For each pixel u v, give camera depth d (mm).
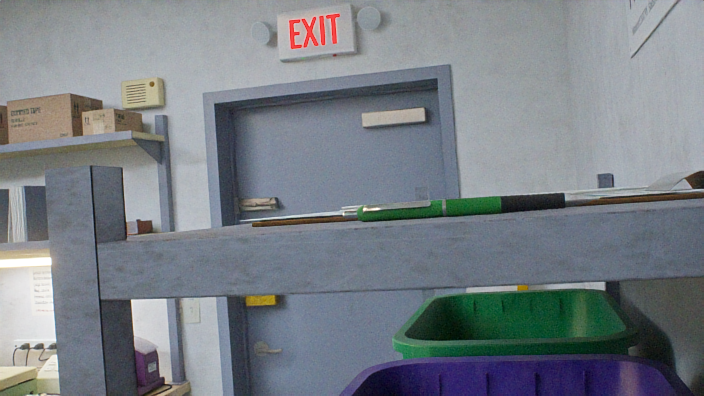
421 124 2808
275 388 2964
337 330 2896
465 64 2610
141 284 347
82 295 354
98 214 357
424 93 2804
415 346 1011
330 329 2903
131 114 2791
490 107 2588
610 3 1329
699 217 284
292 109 2942
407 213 390
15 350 2966
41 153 2996
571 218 296
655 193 409
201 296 339
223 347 2842
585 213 296
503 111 2577
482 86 2595
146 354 2707
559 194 372
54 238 358
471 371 878
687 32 760
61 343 357
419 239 312
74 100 2739
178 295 342
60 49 3044
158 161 2846
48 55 3060
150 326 2937
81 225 354
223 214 2864
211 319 2867
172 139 2909
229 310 2852
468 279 307
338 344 2895
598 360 841
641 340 1252
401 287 315
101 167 362
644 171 1105
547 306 1450
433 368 890
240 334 2941
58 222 357
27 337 3091
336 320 2897
